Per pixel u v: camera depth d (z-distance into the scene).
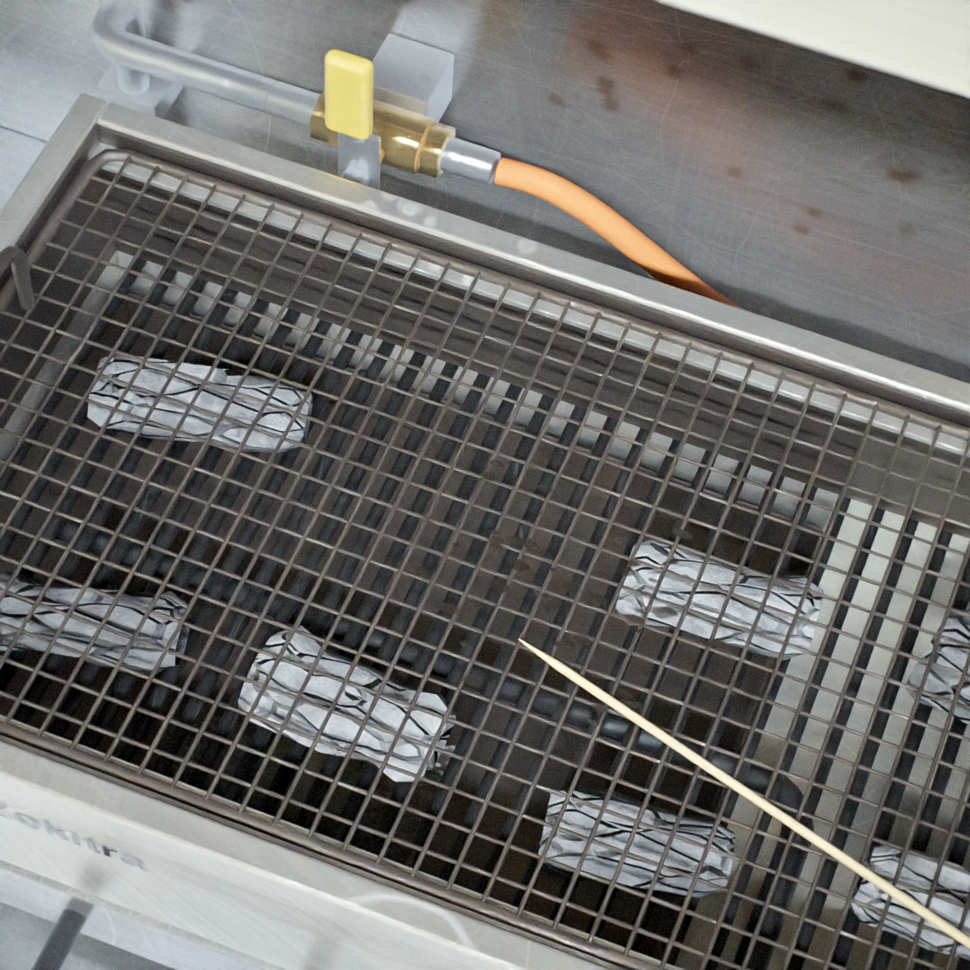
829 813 0.889
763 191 0.944
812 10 0.145
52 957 0.813
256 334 0.960
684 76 0.900
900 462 0.860
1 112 1.106
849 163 0.910
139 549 0.878
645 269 0.946
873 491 0.884
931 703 0.831
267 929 0.760
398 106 0.935
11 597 0.825
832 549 0.884
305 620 0.867
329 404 0.973
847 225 0.943
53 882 0.809
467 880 0.862
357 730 0.799
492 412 0.943
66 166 0.858
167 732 0.888
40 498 0.941
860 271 0.966
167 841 0.718
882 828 0.822
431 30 0.935
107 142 0.874
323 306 0.918
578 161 0.973
